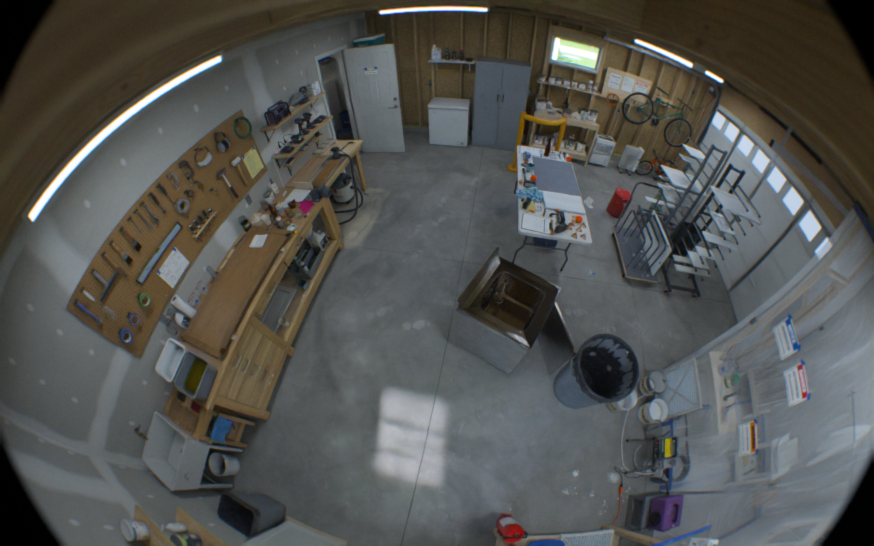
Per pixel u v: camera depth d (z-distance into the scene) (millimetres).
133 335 1214
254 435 2014
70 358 610
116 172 947
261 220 2405
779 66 103
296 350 2598
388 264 3266
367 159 4751
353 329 2758
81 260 762
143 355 1308
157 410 1357
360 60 3428
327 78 4548
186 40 340
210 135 1721
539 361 2514
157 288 1464
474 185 4179
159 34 53
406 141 5127
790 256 1596
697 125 3498
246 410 1834
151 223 1345
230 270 2059
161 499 806
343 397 2325
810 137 236
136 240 1197
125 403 1039
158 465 1115
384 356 2584
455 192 4073
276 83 2315
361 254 3369
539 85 4174
